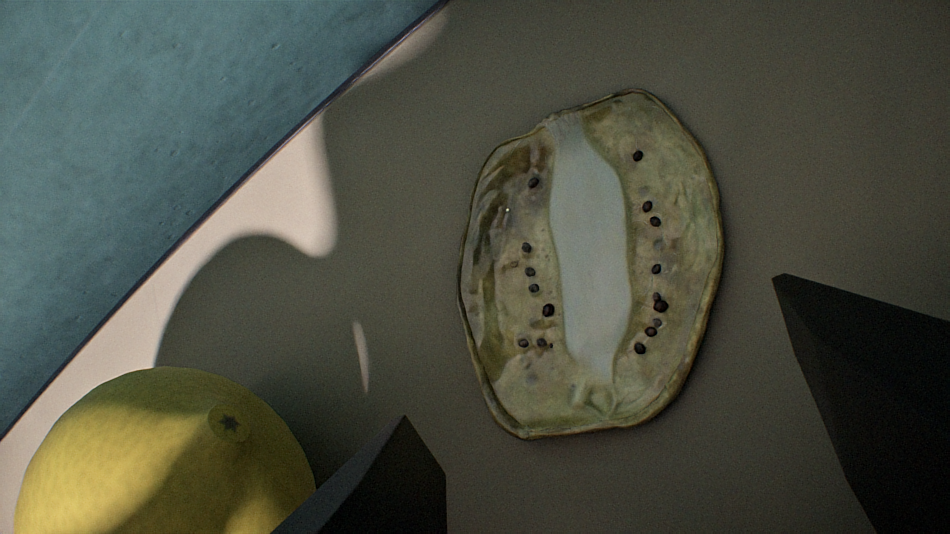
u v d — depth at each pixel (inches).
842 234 3.50
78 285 7.06
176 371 4.01
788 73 3.71
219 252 5.70
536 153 4.34
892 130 3.40
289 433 4.22
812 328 1.99
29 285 6.55
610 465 4.00
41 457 3.51
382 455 2.72
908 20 3.38
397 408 4.72
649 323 3.95
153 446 3.38
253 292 5.46
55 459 3.37
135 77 4.99
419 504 2.83
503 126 4.54
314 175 5.27
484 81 4.64
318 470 5.00
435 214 4.72
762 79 3.78
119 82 4.94
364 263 4.96
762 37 3.79
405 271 4.79
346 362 4.96
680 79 4.01
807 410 3.50
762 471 3.58
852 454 2.02
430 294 4.68
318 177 5.24
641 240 4.02
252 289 5.47
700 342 3.73
